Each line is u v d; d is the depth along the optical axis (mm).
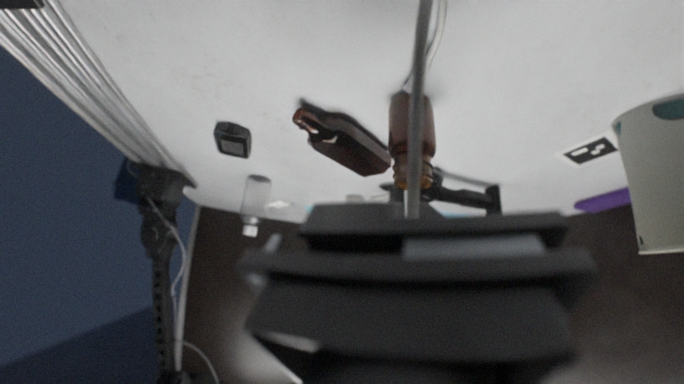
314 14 151
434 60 179
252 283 76
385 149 351
